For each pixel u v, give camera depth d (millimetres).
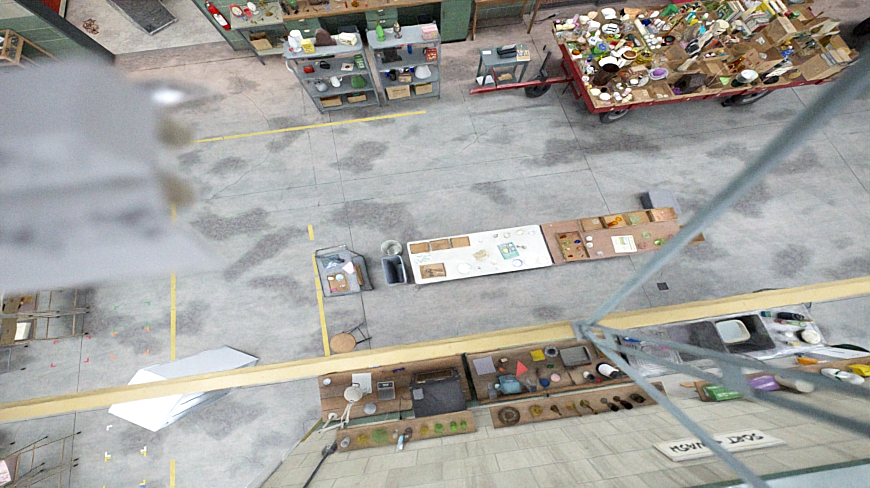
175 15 5679
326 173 4661
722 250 4197
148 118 246
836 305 3958
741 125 4763
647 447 1838
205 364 3304
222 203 4549
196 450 3624
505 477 1749
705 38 3912
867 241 4194
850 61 3763
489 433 2278
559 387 2939
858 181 4453
